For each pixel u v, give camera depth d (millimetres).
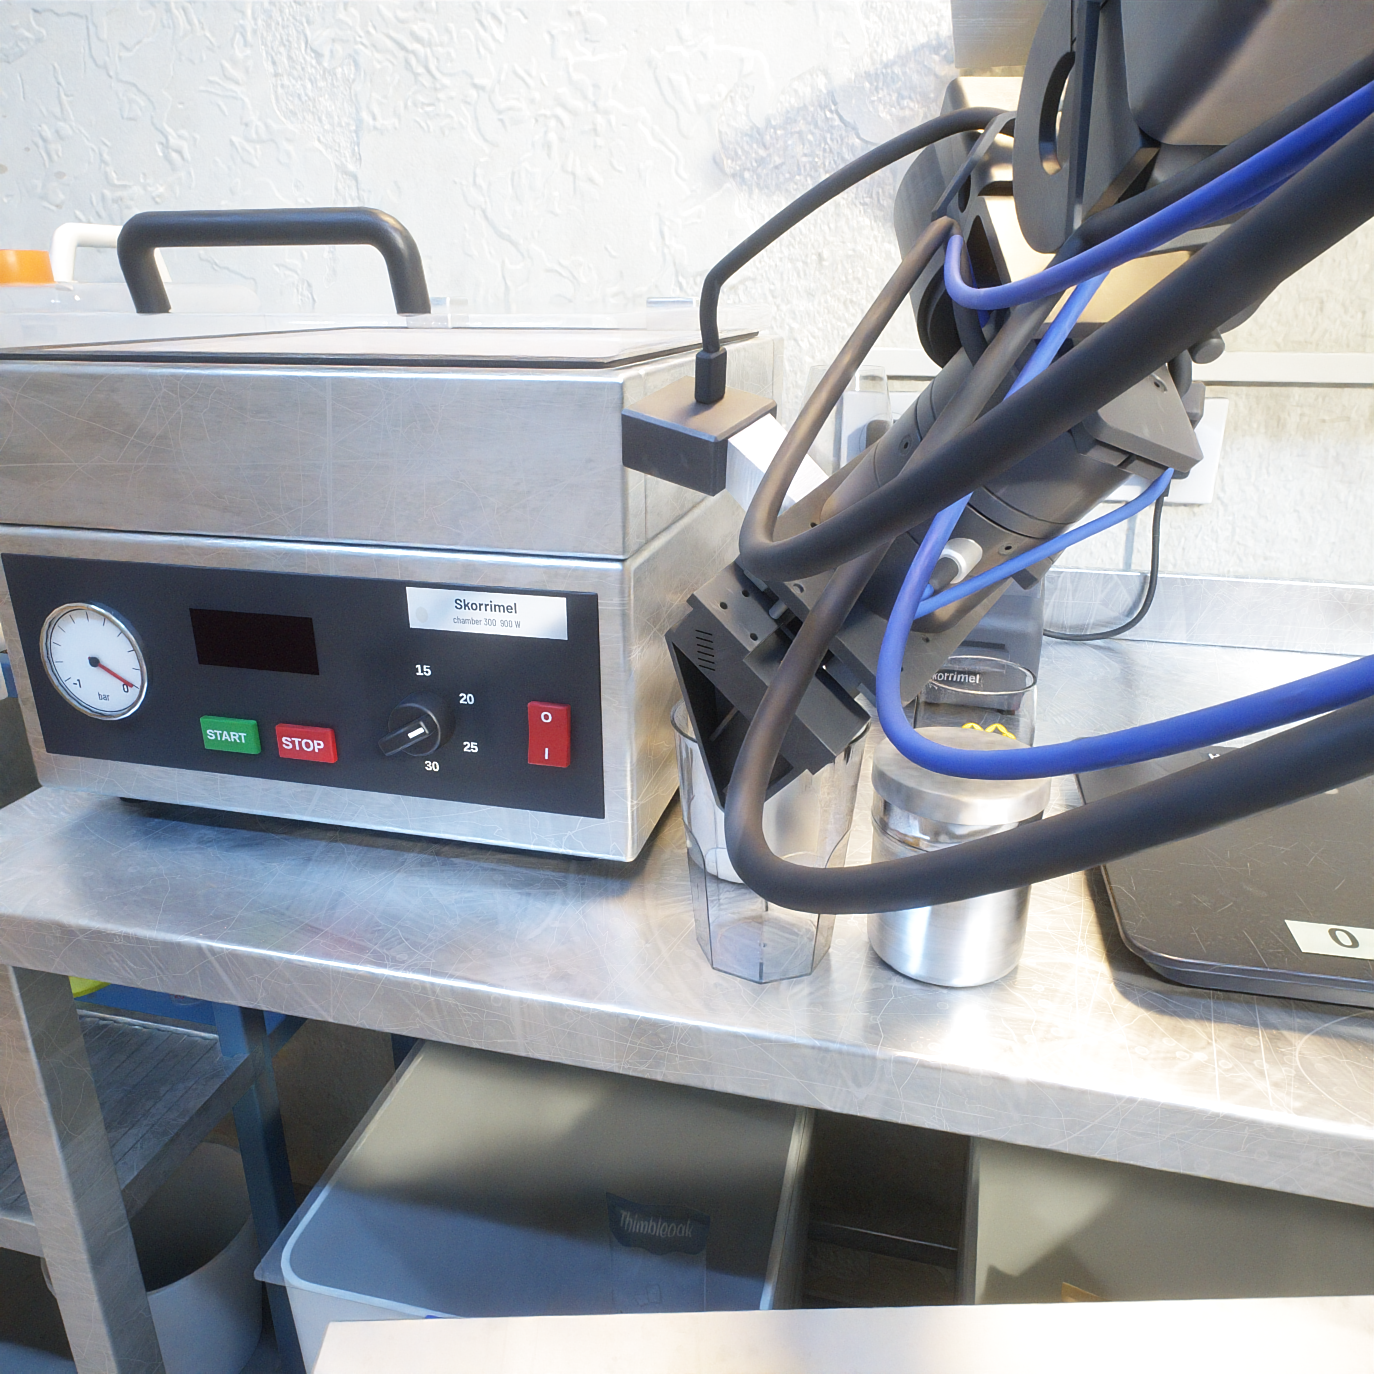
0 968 584
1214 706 112
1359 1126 384
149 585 540
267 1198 1010
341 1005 485
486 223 944
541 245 939
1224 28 173
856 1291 1269
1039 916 512
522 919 511
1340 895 482
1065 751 125
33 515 544
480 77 903
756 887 151
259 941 494
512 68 895
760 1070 438
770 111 857
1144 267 280
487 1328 322
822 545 139
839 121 847
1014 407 103
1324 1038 428
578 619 486
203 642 543
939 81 821
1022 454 107
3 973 584
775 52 842
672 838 586
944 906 441
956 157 320
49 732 591
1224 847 524
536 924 507
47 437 526
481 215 943
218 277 1026
